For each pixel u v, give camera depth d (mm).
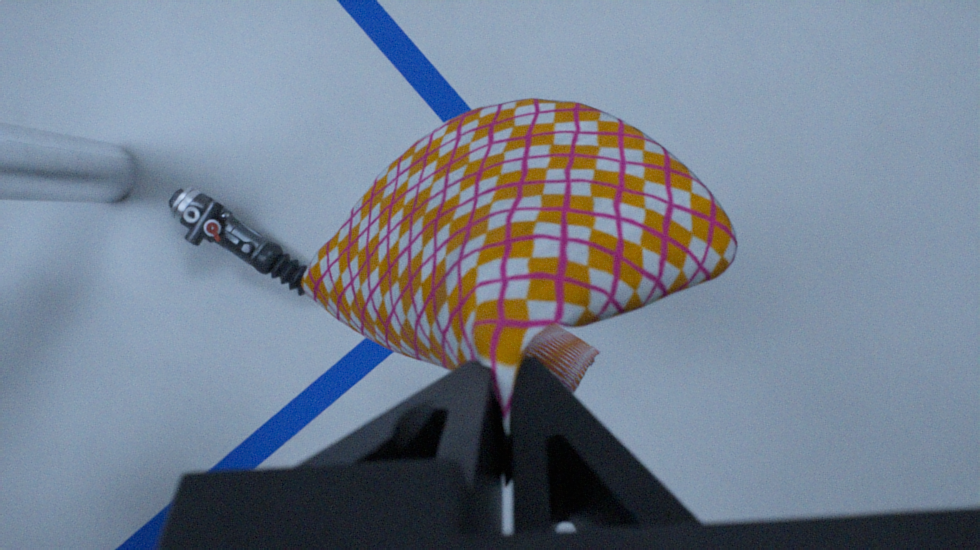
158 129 520
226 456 537
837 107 520
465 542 76
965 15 515
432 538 77
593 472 110
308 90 518
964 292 530
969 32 516
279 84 518
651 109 520
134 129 520
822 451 538
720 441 537
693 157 522
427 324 167
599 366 533
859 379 534
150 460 538
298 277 509
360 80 518
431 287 166
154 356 532
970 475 540
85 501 540
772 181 524
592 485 113
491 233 158
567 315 136
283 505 82
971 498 541
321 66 517
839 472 539
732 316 531
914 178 524
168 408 535
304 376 533
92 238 525
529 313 134
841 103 520
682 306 530
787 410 536
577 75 518
